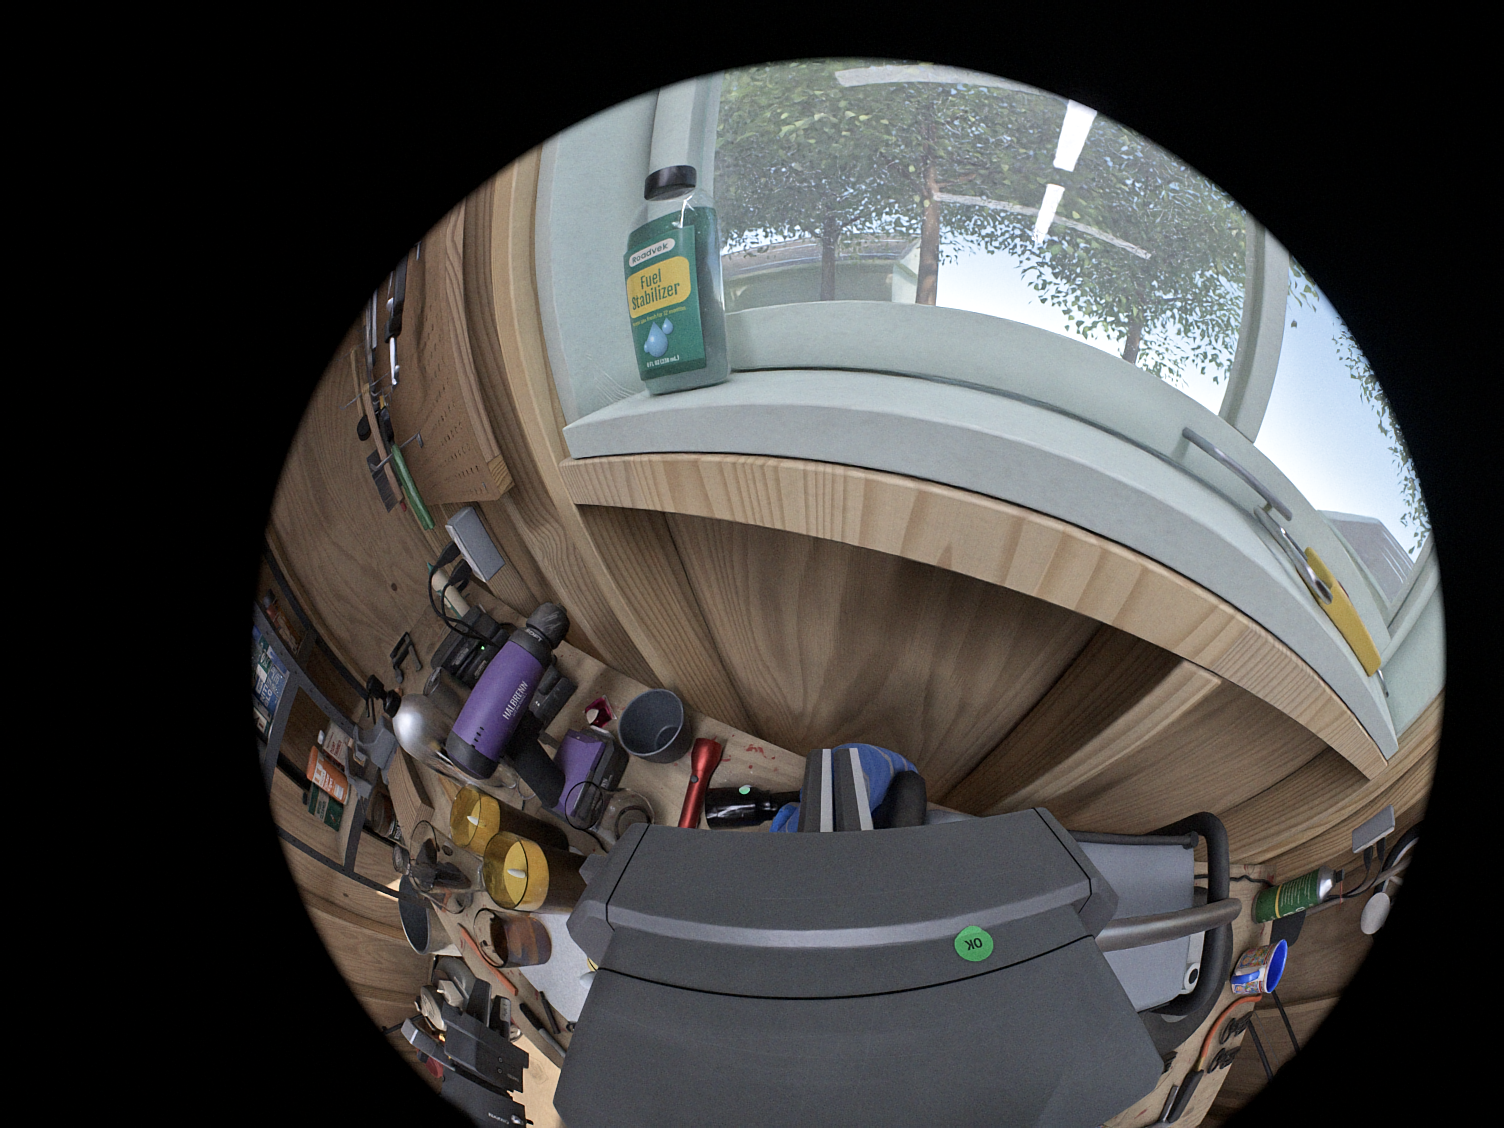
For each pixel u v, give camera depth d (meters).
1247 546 0.074
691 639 0.412
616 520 0.247
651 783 0.377
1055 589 0.126
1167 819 0.393
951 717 0.391
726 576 0.343
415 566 0.542
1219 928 0.097
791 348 0.164
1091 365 0.112
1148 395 0.106
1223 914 0.086
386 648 0.459
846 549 0.263
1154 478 0.093
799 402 0.107
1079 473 0.090
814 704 0.497
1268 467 0.079
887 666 0.361
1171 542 0.088
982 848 0.055
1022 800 0.295
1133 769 0.332
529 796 0.339
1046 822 0.059
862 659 0.368
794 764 0.404
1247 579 0.075
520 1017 0.127
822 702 0.482
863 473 0.123
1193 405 0.092
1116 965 0.122
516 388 0.116
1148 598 0.107
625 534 0.262
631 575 0.286
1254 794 0.254
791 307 0.141
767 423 0.117
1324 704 0.066
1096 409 0.130
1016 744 0.335
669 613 0.358
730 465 0.137
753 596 0.353
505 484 0.190
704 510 0.163
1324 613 0.062
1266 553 0.079
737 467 0.136
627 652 0.477
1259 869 0.230
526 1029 0.118
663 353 0.124
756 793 0.341
